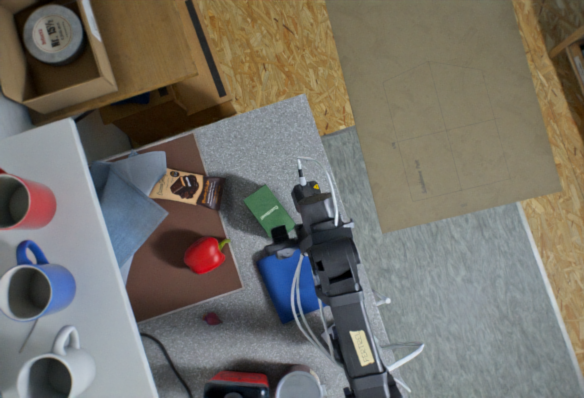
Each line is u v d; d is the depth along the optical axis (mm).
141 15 1435
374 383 934
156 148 1428
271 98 2355
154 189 1398
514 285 2304
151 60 1427
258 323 1402
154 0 1438
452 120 2348
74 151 967
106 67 1356
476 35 2374
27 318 859
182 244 1411
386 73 2361
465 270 2307
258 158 1431
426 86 2358
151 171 1391
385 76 2360
